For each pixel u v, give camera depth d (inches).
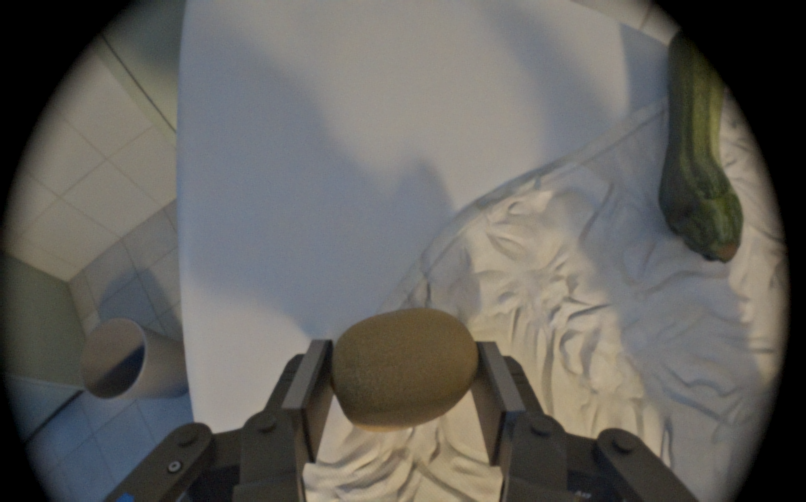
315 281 6.14
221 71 8.01
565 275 5.87
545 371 5.42
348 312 5.93
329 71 7.73
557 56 7.57
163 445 2.98
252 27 8.51
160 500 2.48
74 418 40.57
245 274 6.26
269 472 2.77
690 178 5.05
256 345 5.85
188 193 6.90
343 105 7.36
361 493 5.02
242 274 6.26
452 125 7.03
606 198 6.28
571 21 7.99
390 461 5.14
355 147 6.98
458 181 6.60
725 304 5.55
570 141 6.78
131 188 43.60
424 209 6.46
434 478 5.04
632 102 7.06
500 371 4.04
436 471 5.07
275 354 5.78
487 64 7.55
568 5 8.23
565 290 5.79
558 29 7.89
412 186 6.62
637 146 6.62
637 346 5.45
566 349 5.50
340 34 8.14
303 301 6.04
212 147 7.24
